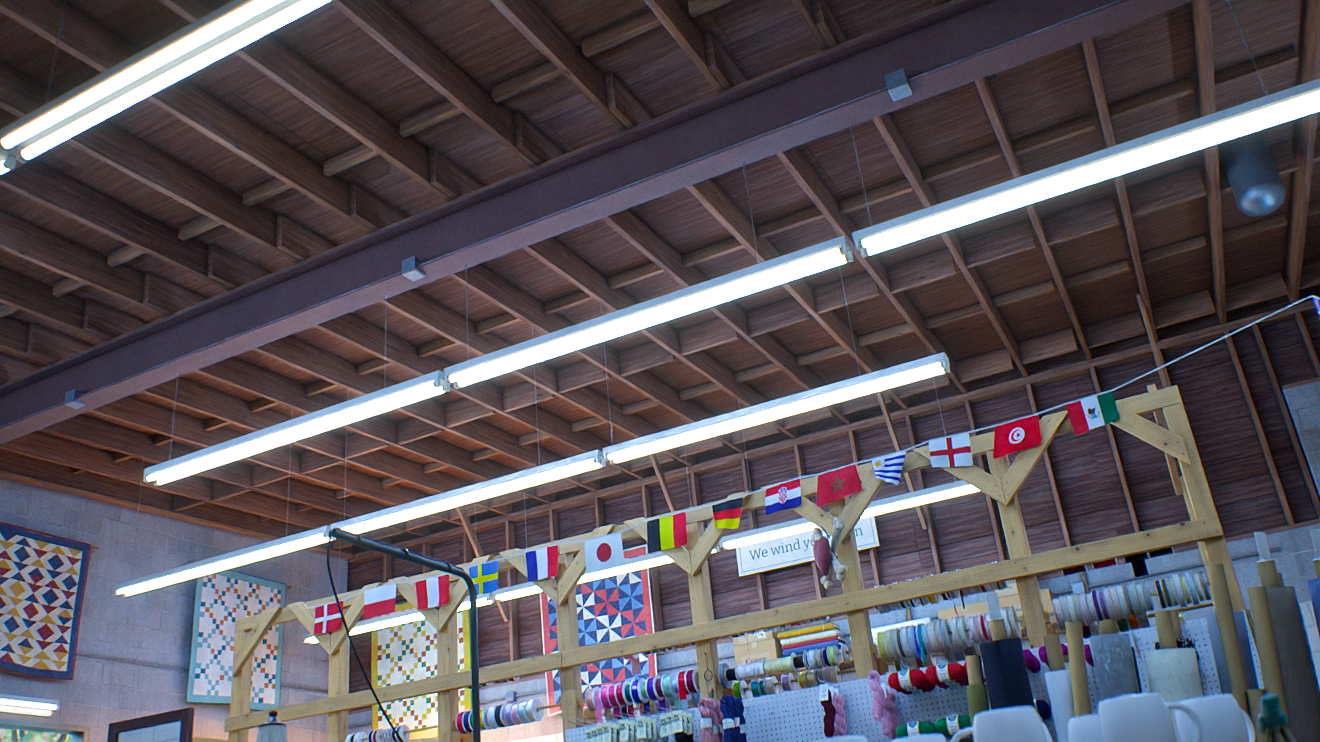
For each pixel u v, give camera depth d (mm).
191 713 4193
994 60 5414
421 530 13523
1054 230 8249
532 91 6252
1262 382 9922
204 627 11543
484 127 6120
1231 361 10106
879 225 5406
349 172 6766
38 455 9788
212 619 11660
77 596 10305
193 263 7174
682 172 6028
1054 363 10863
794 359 10209
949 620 10008
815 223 8018
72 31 5185
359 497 12641
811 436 11643
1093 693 4843
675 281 8607
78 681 10205
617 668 11649
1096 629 5082
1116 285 9629
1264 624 3340
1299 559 9185
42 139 4185
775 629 5731
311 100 5729
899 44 5715
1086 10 5285
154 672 10977
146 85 3933
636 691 5841
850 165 7352
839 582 11111
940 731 4827
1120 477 10081
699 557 5915
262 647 12203
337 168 6559
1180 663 3562
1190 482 4959
